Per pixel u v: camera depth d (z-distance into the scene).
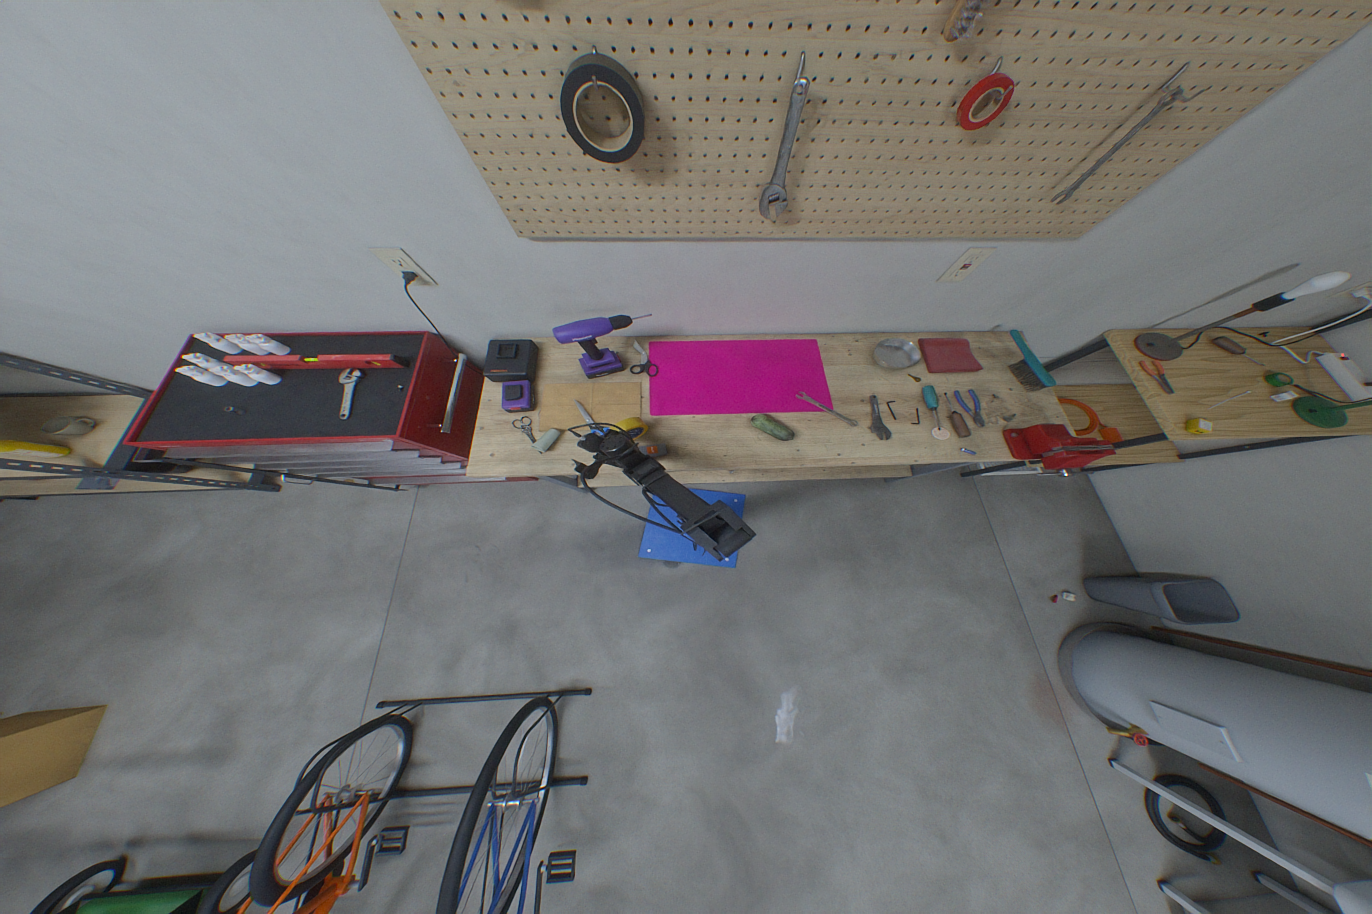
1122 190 0.653
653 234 0.709
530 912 1.222
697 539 0.500
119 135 0.518
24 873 1.216
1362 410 1.087
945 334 1.146
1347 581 1.182
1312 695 1.030
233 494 1.730
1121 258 0.854
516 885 1.047
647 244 0.755
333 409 0.906
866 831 1.334
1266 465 1.334
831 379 1.064
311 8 0.402
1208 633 1.508
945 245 0.791
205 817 1.285
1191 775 1.434
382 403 0.917
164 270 0.772
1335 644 1.210
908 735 1.452
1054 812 1.374
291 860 1.251
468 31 0.413
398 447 0.971
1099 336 1.230
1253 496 1.368
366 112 0.502
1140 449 1.559
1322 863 1.259
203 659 1.469
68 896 1.120
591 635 1.551
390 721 1.269
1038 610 1.654
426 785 1.340
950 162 0.589
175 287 0.824
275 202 0.629
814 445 0.978
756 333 1.122
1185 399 1.080
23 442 1.155
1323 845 1.255
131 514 1.678
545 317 0.995
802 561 1.702
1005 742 1.454
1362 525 1.150
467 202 0.643
